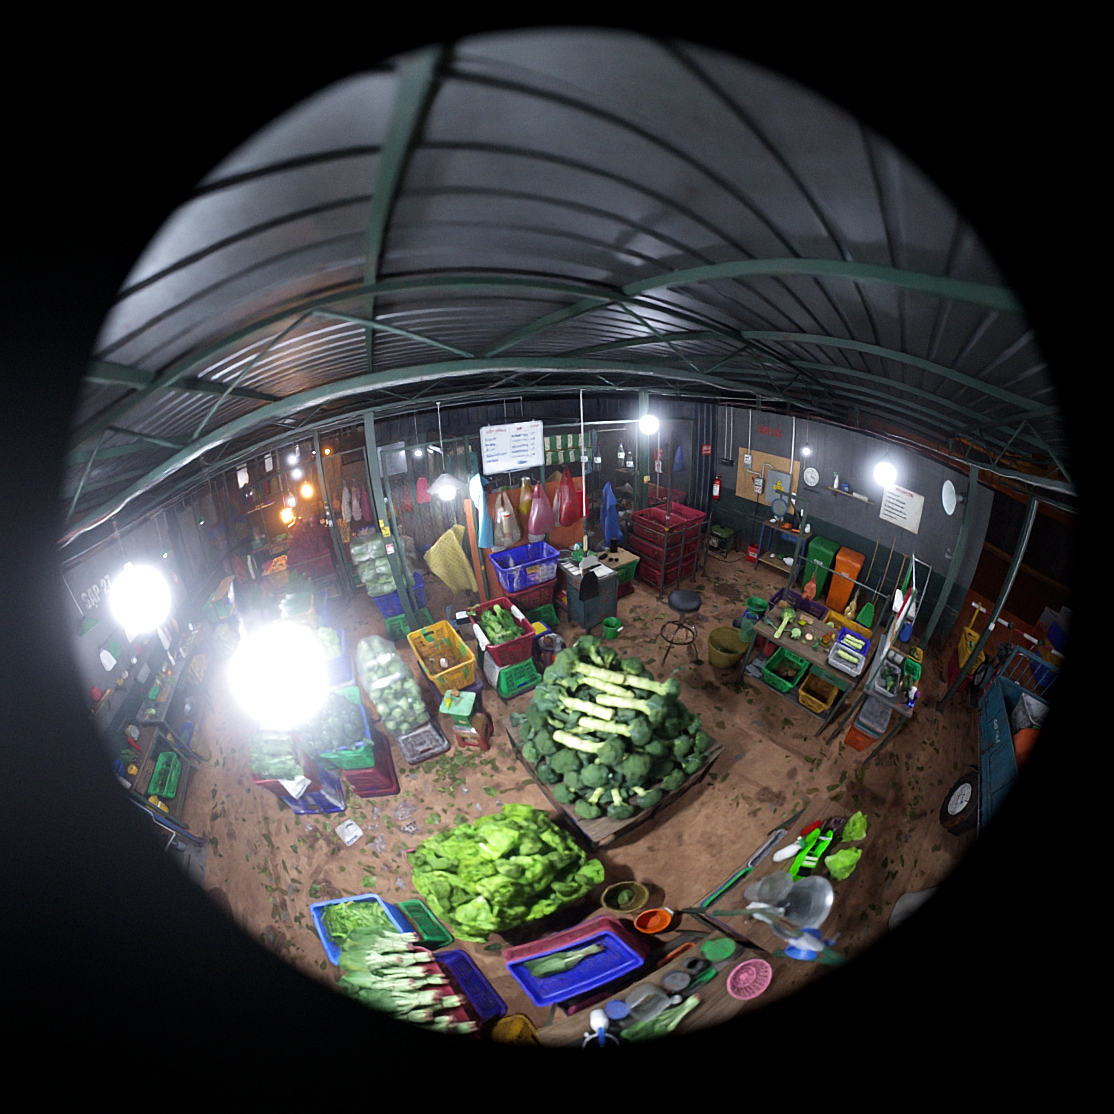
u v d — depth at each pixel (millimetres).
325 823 1178
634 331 2289
